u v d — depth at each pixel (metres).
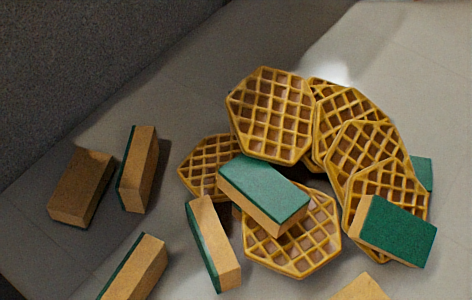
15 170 0.976
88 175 0.946
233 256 0.810
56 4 0.859
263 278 0.872
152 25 1.130
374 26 1.305
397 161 0.898
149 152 0.950
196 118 1.097
